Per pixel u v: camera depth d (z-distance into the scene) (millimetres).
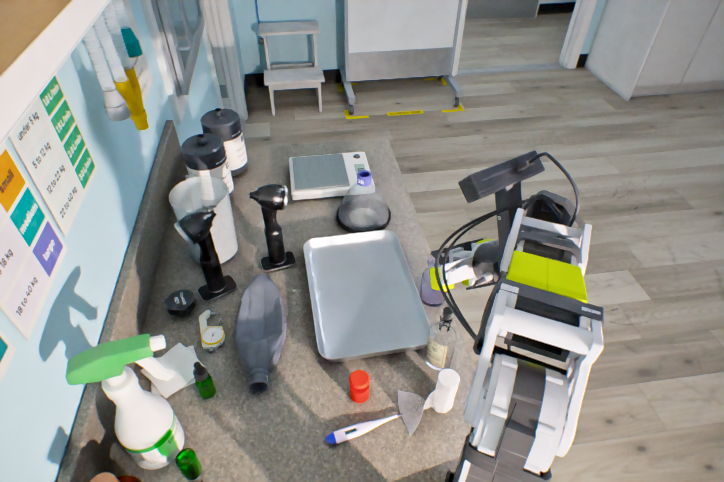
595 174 2806
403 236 1040
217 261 867
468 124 3241
